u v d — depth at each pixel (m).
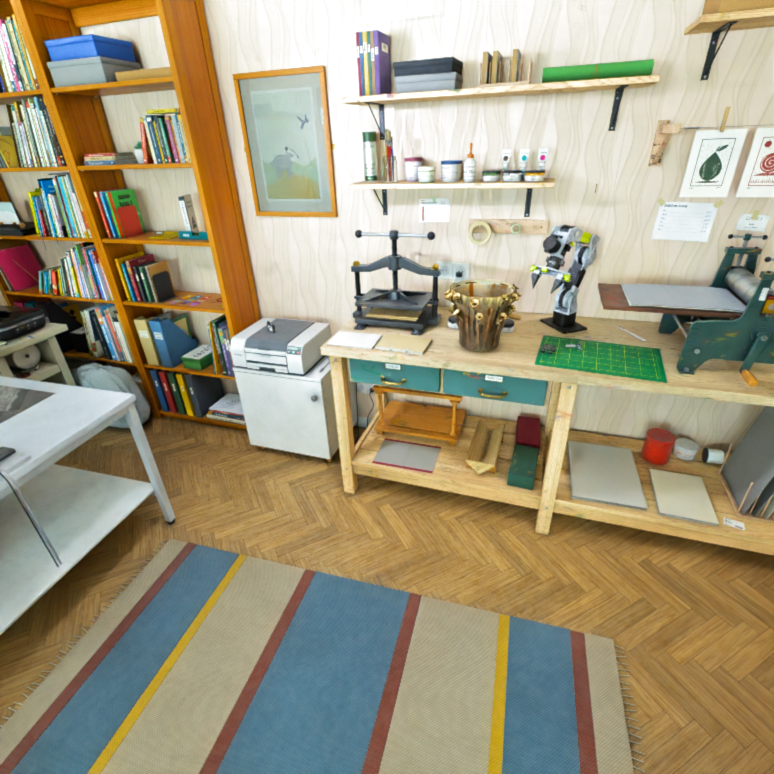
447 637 1.668
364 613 1.764
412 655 1.615
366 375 1.974
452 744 1.374
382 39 1.773
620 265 2.004
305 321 2.550
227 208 2.354
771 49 1.540
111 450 2.791
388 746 1.376
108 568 2.006
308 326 2.481
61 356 2.713
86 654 1.660
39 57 2.117
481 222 2.055
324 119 2.088
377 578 1.910
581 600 1.787
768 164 1.504
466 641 1.652
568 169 1.894
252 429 2.623
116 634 1.724
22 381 2.040
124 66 2.158
